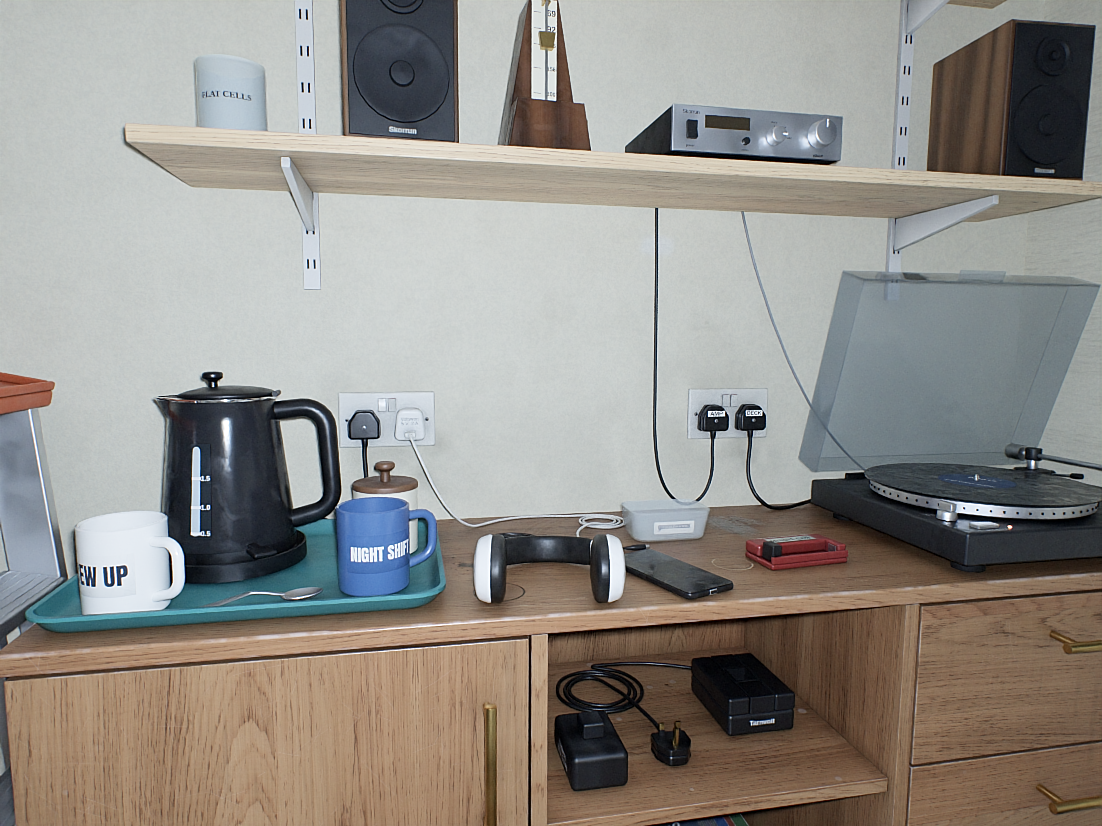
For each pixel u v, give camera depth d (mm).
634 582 835
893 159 1210
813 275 1211
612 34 1097
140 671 663
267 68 1005
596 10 1088
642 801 819
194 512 813
